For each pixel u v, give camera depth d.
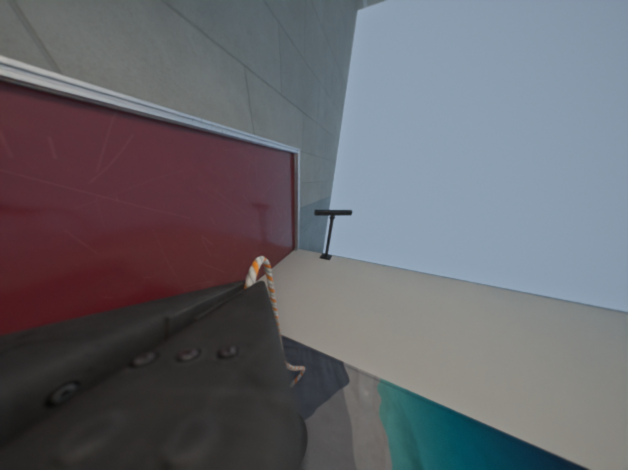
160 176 0.283
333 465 0.251
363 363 0.388
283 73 0.625
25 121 0.168
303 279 0.699
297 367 0.287
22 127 0.167
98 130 0.210
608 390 0.343
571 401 0.325
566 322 0.502
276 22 0.530
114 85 0.279
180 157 0.302
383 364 0.387
